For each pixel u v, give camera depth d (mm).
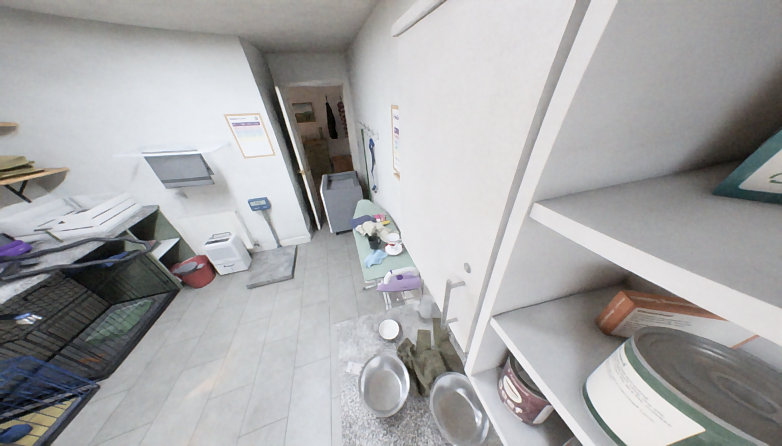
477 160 326
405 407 826
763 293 132
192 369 1889
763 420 171
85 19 1848
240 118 2304
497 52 263
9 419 1790
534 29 220
